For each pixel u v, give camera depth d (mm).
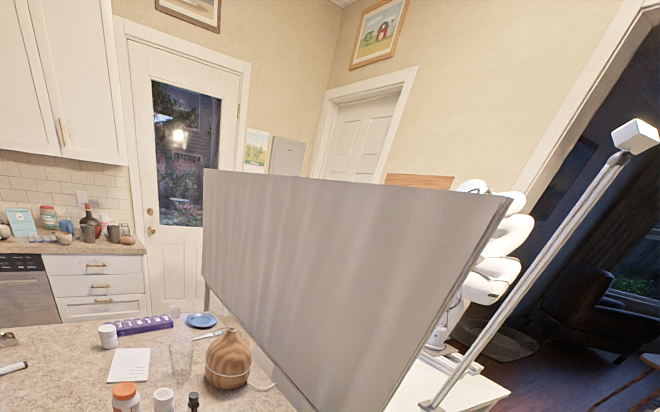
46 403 607
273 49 2011
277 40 1992
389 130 1888
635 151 484
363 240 571
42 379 669
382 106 2032
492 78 1398
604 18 1083
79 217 2074
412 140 1782
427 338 508
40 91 1448
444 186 1653
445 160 1639
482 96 1443
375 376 598
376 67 1910
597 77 1116
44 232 1877
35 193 1890
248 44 1935
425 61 1645
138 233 2304
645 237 3811
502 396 990
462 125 1538
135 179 2084
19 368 683
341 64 2147
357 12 1964
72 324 903
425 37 1624
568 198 3198
